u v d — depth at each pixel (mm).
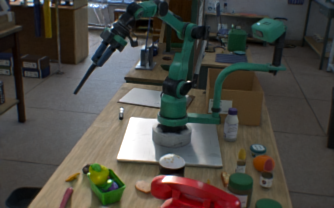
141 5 1176
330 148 3432
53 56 5406
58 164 2970
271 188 1242
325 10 5707
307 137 3626
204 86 4542
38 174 2830
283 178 1301
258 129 1649
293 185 2864
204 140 1500
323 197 2741
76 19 5247
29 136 3368
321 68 5777
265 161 1304
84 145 1443
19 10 5243
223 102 1653
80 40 5477
